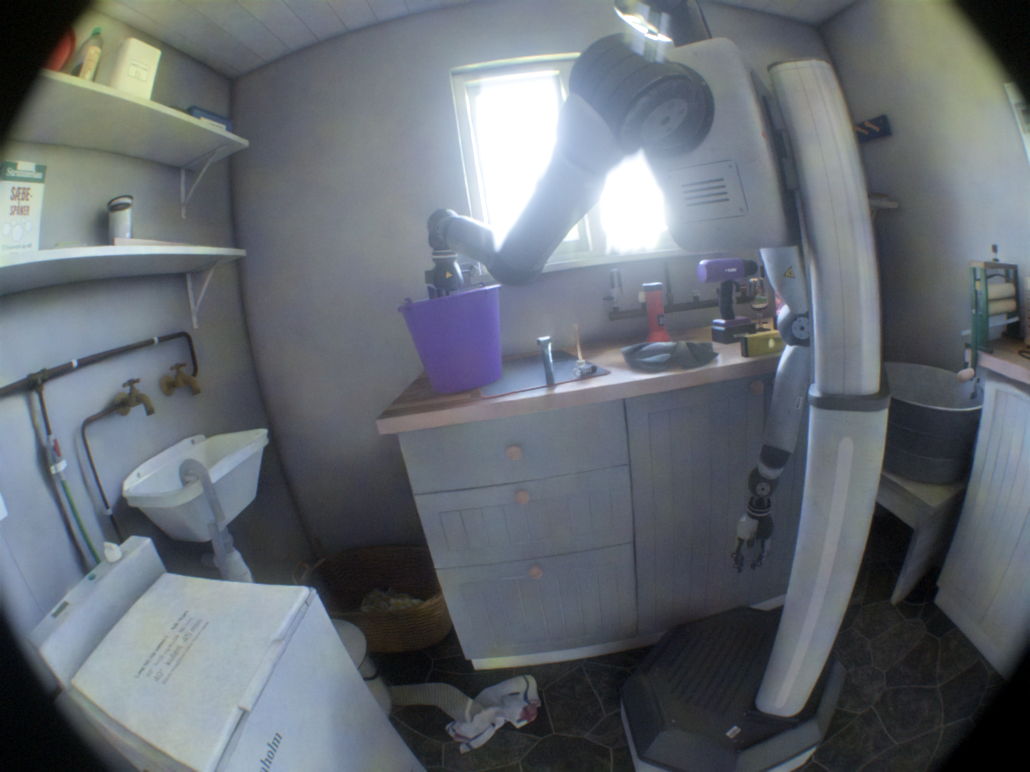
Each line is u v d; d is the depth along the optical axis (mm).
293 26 1019
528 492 991
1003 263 575
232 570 935
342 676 588
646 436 967
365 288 1407
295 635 506
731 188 453
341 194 1336
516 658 1173
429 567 1542
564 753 829
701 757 568
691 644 872
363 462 1536
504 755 843
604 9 1195
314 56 1208
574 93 408
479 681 1134
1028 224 472
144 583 527
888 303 1393
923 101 779
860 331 419
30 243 335
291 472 1544
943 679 495
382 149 1308
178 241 1021
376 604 1446
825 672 632
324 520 1588
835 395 454
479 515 1002
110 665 290
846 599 479
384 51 1222
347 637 1018
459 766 809
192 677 342
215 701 314
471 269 1066
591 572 1043
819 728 515
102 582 413
